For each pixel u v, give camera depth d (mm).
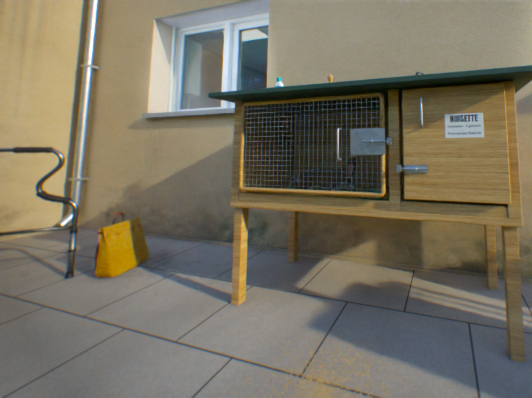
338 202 1228
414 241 1742
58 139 2704
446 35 1800
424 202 1118
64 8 2780
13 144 2420
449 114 1093
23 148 1595
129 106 2657
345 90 1239
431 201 1230
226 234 2179
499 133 1032
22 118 2477
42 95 2606
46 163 2617
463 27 1772
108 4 2901
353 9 2023
